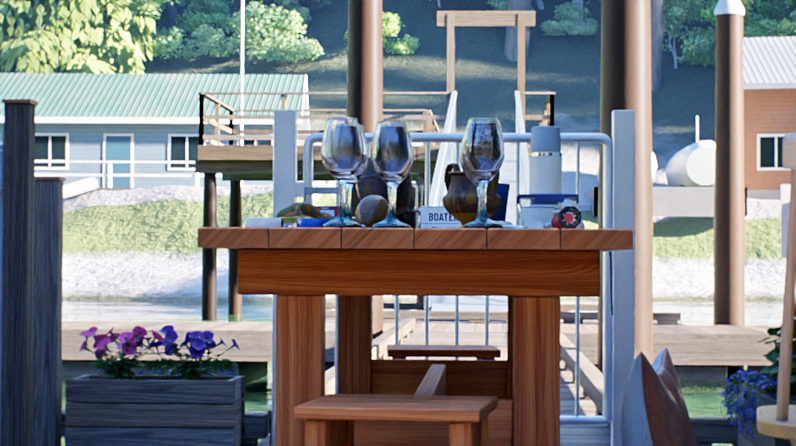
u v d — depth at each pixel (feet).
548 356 10.969
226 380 20.706
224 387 19.911
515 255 10.979
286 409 11.050
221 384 19.913
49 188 20.394
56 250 20.374
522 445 10.965
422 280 11.007
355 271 11.031
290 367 11.055
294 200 20.916
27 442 19.075
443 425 11.060
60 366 20.531
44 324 20.359
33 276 19.307
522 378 10.974
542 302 10.979
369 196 11.939
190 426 19.921
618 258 20.682
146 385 19.960
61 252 20.561
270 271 11.060
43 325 20.360
